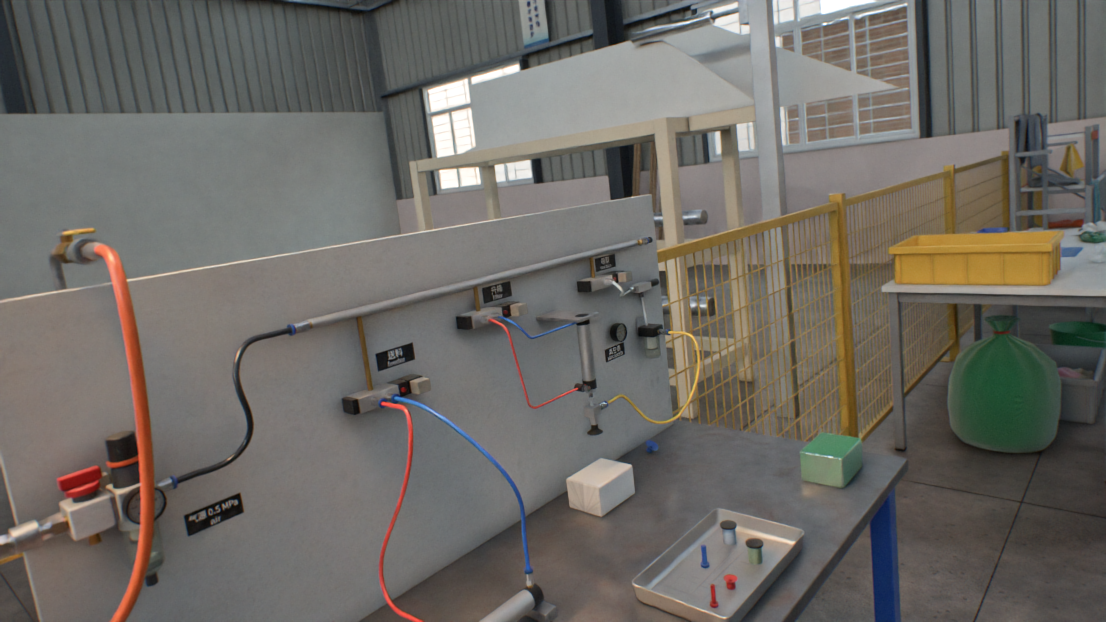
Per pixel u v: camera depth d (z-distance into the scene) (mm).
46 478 746
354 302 1022
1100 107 6723
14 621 2635
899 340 3099
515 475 1276
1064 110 6912
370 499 1046
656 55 3962
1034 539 2385
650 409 1602
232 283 890
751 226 2218
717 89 3752
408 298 1072
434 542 1138
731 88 3698
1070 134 5372
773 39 3476
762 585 970
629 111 4154
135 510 746
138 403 667
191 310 853
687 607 936
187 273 849
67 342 758
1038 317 5111
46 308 744
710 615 912
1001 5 7096
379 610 1056
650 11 9601
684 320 3818
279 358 937
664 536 1171
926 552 2385
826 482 1276
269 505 929
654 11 9560
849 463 1279
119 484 760
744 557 1075
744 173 9124
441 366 1144
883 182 8004
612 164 10027
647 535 1181
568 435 1386
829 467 1267
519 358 1280
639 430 1570
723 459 1446
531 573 984
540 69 5073
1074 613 2004
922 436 3315
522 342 1286
